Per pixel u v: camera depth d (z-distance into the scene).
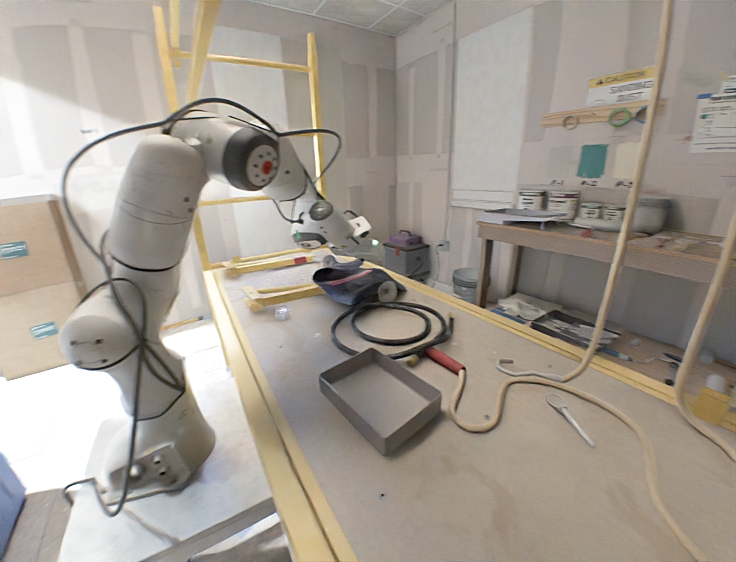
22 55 1.511
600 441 0.432
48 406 1.525
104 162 1.905
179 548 0.414
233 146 0.411
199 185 0.429
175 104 1.155
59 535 0.910
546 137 1.908
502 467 0.407
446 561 0.304
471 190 2.523
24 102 1.583
